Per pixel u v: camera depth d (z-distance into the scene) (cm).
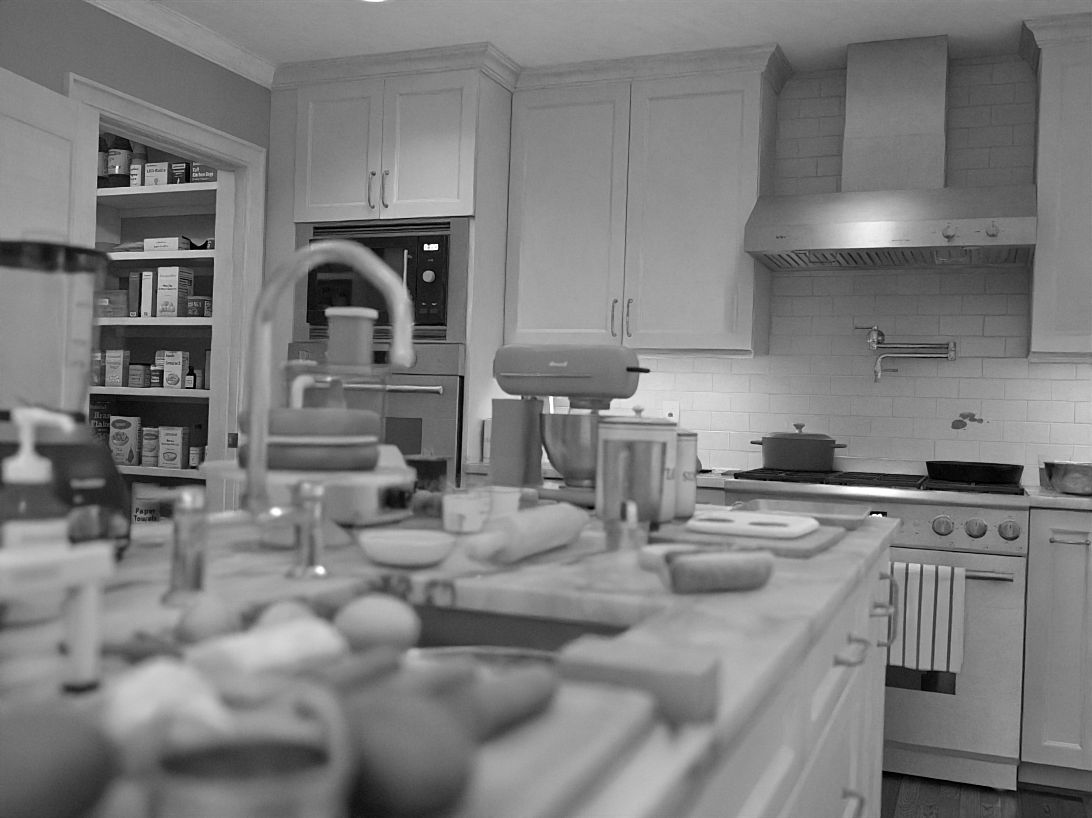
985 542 323.7
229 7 368.4
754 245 367.4
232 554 139.7
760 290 400.1
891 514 334.0
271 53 415.3
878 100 377.9
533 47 397.9
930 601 321.9
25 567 66.5
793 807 112.8
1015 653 320.1
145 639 86.3
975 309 390.3
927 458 395.9
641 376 437.9
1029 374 383.2
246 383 425.6
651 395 436.2
